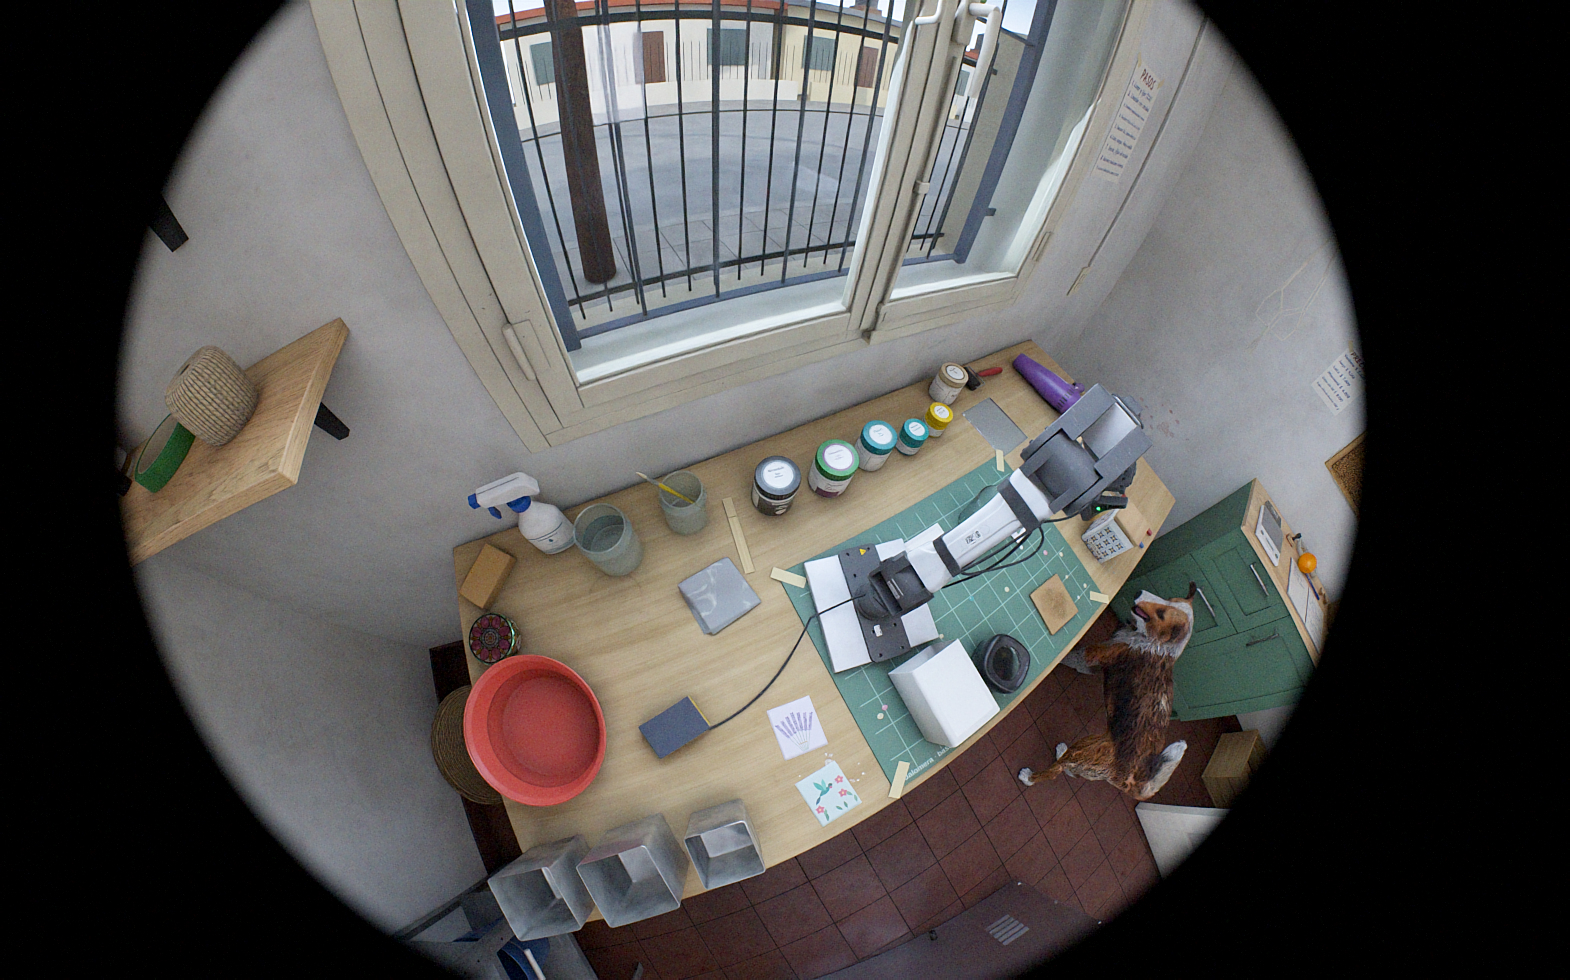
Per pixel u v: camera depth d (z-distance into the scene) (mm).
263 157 131
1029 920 403
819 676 528
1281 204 414
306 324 249
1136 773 505
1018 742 944
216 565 330
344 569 531
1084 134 447
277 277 202
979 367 966
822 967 495
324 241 213
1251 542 589
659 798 406
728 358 560
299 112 130
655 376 525
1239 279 655
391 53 139
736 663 540
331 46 108
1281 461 619
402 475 457
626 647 546
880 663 535
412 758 660
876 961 480
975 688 425
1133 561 612
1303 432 526
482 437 485
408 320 316
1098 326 1293
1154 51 313
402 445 422
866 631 547
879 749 451
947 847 743
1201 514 953
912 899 635
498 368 406
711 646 555
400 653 862
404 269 278
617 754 443
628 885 303
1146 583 1004
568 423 529
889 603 512
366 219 225
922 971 381
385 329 308
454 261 293
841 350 679
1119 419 308
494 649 487
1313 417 483
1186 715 754
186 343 161
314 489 381
